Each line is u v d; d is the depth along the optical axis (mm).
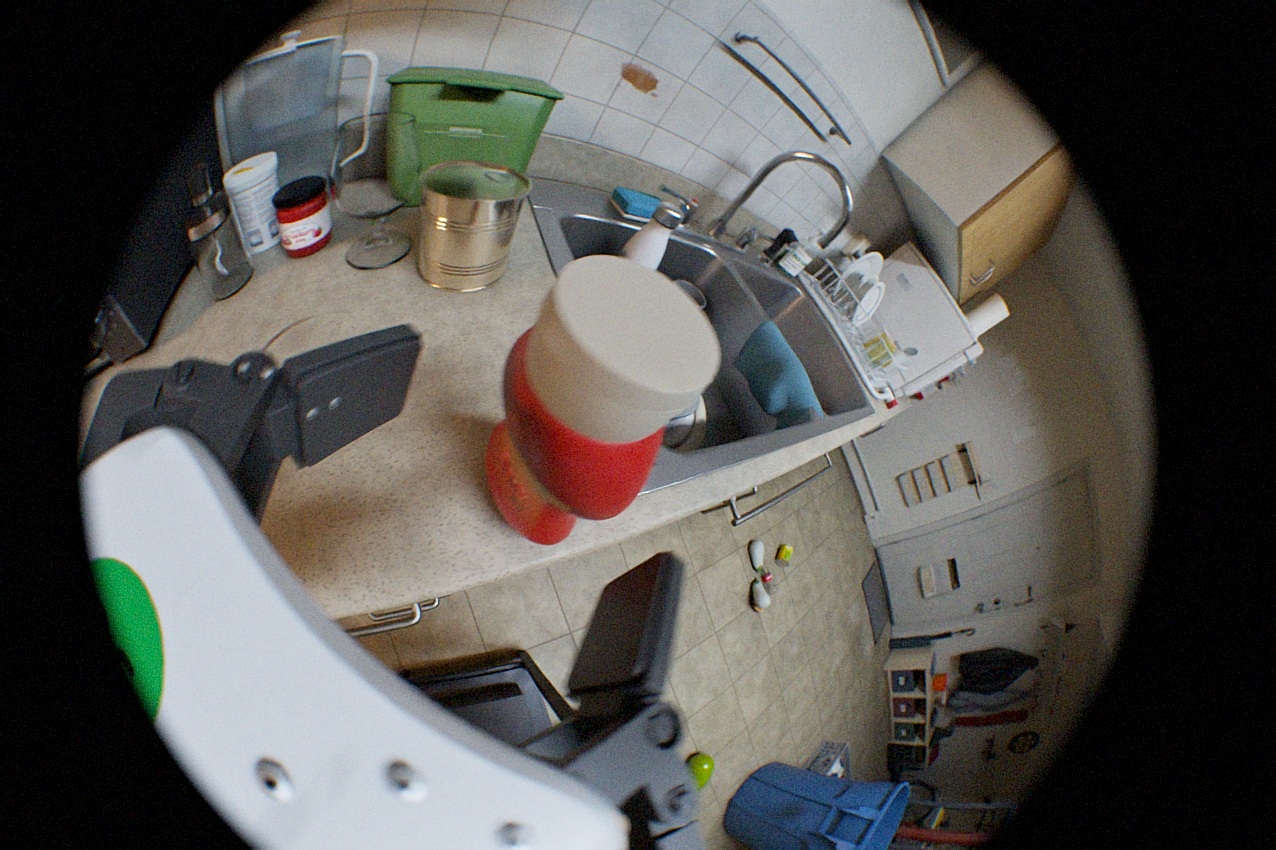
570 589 1064
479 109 191
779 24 144
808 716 1252
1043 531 794
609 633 70
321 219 176
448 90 152
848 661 1558
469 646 835
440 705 569
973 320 724
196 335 106
